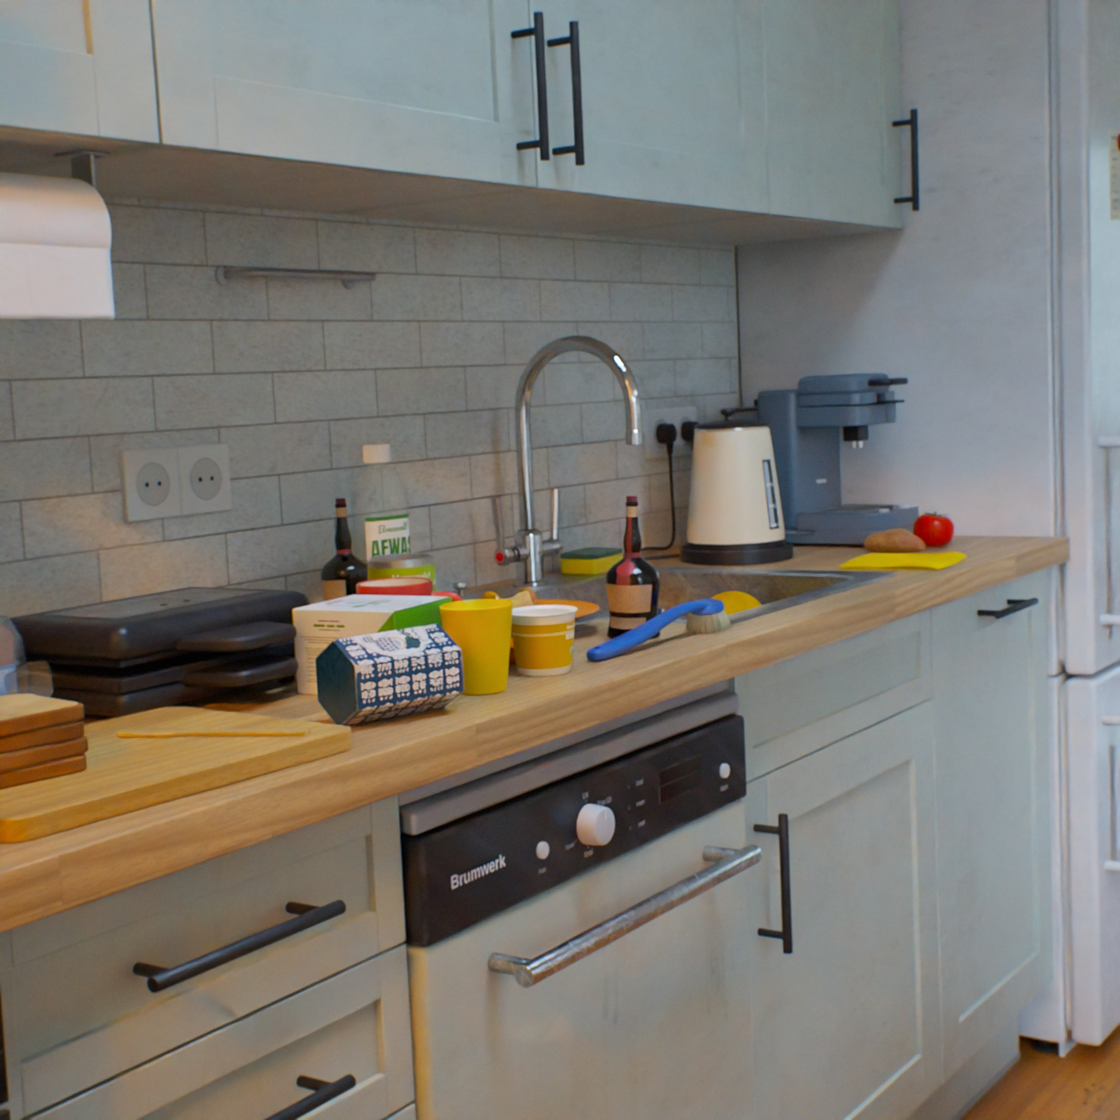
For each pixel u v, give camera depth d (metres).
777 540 2.711
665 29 2.326
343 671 1.518
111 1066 1.248
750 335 3.177
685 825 1.899
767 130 2.557
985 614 2.639
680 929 1.887
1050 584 2.913
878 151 2.903
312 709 1.630
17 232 1.497
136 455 1.992
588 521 2.790
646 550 2.915
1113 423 2.950
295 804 1.341
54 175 1.766
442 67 1.932
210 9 1.641
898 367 3.022
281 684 1.778
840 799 2.274
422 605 1.698
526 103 2.052
